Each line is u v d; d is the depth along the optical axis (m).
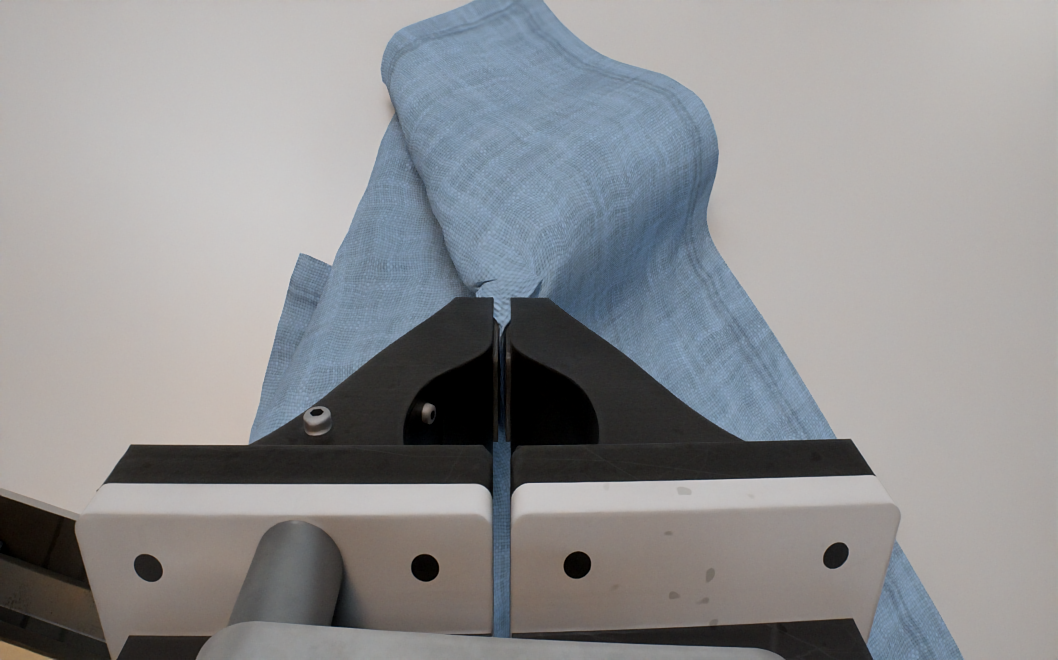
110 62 0.201
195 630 0.069
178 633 0.069
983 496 0.203
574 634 0.071
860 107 0.238
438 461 0.072
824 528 0.069
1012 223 0.234
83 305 0.180
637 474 0.071
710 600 0.071
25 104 0.193
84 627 0.662
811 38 0.243
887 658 0.180
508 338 0.128
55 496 0.166
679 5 0.238
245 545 0.065
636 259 0.186
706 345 0.201
